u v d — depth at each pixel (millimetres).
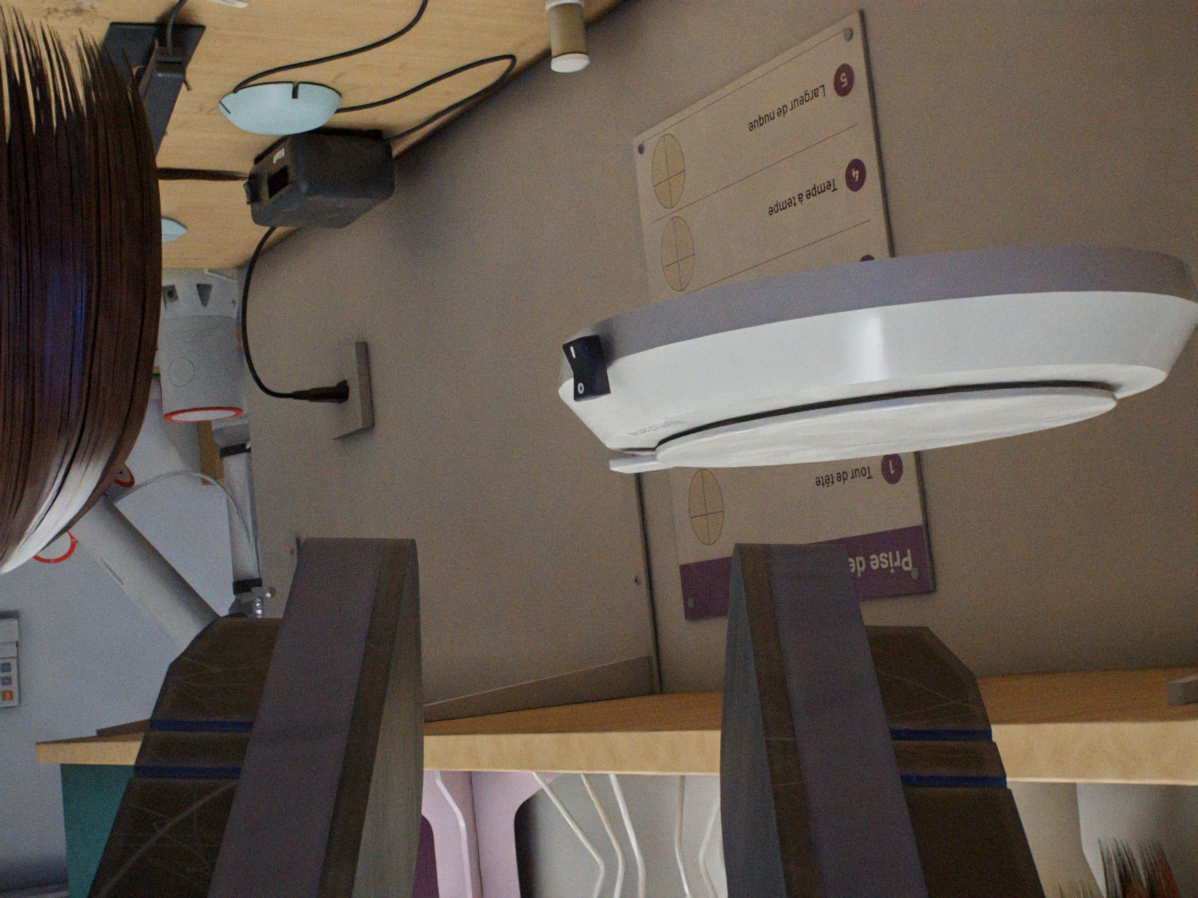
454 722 1221
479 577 1640
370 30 1390
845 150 1160
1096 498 988
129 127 729
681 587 1350
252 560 2740
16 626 3347
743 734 106
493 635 1619
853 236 1156
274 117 1509
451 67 1497
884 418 476
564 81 1478
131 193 717
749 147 1251
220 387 2646
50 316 668
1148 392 954
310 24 1363
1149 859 910
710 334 448
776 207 1226
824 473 1189
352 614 103
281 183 1621
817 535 1198
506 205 1572
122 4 1284
